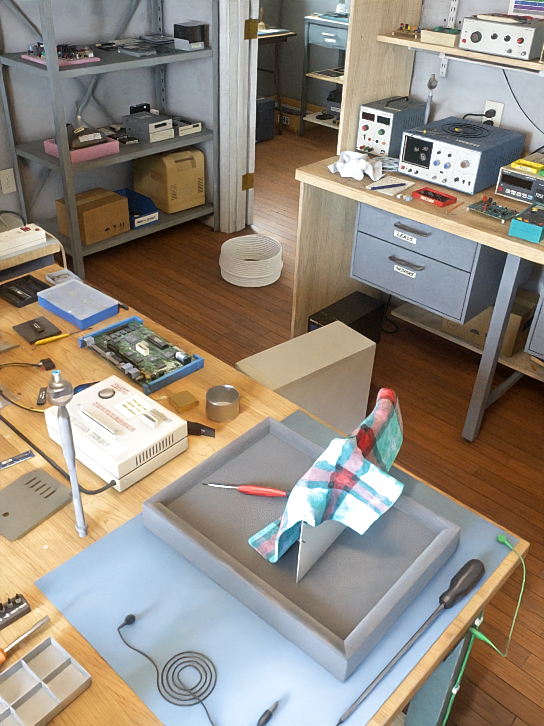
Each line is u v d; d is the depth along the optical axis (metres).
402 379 2.729
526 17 2.195
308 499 0.881
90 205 3.272
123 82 3.582
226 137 3.551
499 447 2.407
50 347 1.456
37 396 1.314
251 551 0.979
